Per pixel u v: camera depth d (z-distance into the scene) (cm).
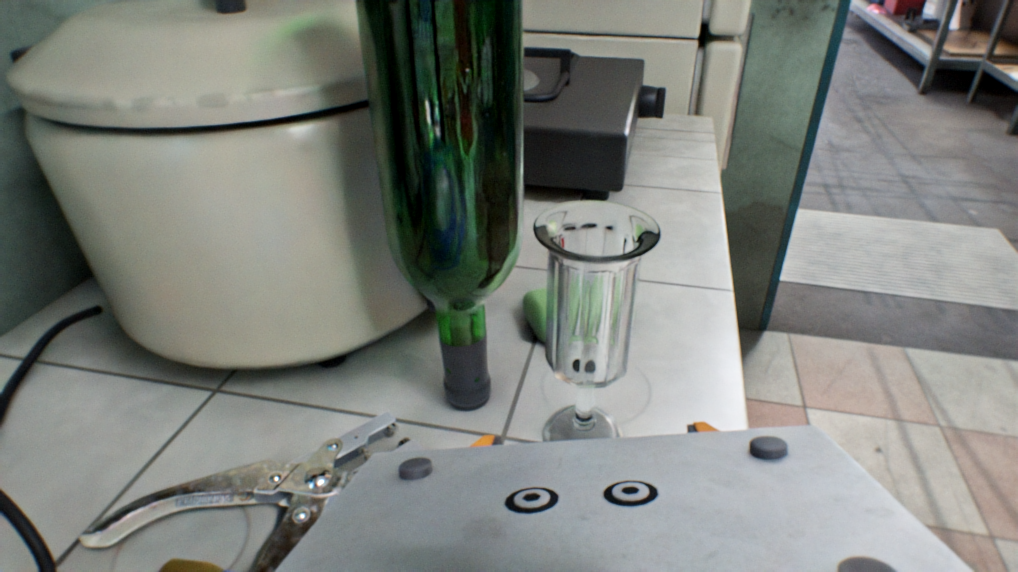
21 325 48.7
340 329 40.1
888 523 7.9
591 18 92.1
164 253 34.9
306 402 41.3
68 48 33.1
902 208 245.3
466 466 11.1
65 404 41.2
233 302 36.7
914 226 231.5
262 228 34.5
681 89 94.7
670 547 7.9
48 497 35.0
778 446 10.2
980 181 267.3
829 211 243.2
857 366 165.2
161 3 37.8
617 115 65.5
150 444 38.3
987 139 311.1
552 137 62.5
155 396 41.9
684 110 96.2
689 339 46.9
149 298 37.3
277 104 31.7
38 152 34.8
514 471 10.7
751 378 161.3
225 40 32.3
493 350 45.9
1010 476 134.6
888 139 311.3
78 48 32.8
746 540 7.9
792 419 149.0
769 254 166.0
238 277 35.9
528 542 8.3
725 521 8.4
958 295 192.9
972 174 273.8
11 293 48.4
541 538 8.4
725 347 46.1
